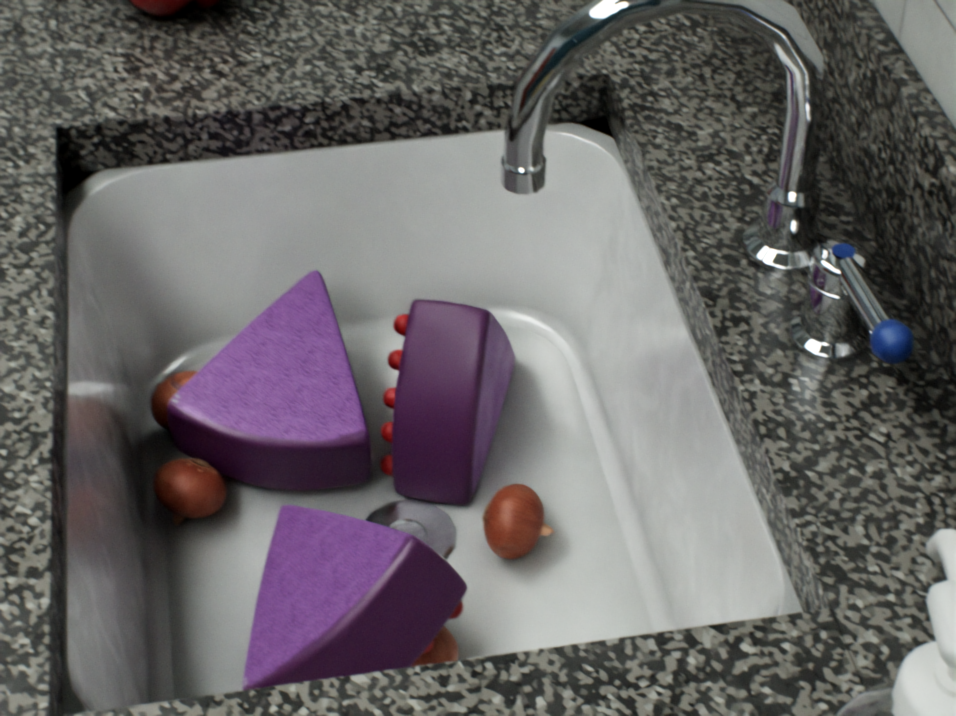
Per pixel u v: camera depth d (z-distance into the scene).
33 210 0.986
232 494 1.047
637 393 1.035
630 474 1.042
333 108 1.072
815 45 0.863
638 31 1.126
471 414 1.002
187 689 0.940
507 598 0.986
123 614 0.916
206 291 1.127
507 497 0.985
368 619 0.873
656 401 1.003
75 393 0.941
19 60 1.102
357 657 0.879
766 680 0.740
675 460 0.971
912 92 0.894
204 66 1.096
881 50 0.924
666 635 0.758
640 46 1.112
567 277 1.141
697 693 0.735
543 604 0.983
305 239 1.119
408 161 1.103
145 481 1.048
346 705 0.731
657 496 0.997
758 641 0.756
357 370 1.128
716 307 0.922
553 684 0.739
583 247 1.122
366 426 1.010
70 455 0.896
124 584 0.936
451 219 1.130
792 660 0.748
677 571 0.963
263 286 1.132
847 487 0.824
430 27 1.130
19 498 0.820
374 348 1.144
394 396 1.018
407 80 1.084
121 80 1.085
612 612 0.978
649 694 0.735
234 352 1.038
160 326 1.121
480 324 0.998
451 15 1.141
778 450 0.842
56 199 1.000
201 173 1.084
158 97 1.071
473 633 0.967
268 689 0.738
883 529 0.804
